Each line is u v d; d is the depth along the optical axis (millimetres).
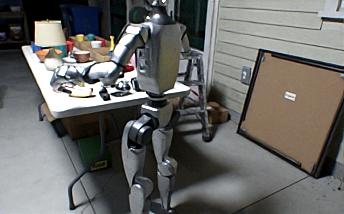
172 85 1188
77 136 2401
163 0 3627
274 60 2286
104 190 1790
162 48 1039
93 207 1642
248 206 1710
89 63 2019
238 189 1849
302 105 2083
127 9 4672
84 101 1286
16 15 5544
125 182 1876
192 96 3437
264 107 2382
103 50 2246
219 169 2061
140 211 1292
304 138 2075
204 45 3060
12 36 5800
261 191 1838
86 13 5534
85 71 939
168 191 1497
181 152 2271
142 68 1097
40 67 1856
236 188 1858
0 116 2805
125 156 1220
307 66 2043
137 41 958
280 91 2243
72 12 5392
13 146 2264
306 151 2064
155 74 1065
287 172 2057
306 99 2055
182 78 3585
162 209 1591
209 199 1746
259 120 2430
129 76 1724
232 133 2633
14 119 2750
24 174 1918
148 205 1325
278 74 2256
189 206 1680
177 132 2611
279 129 2259
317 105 1985
